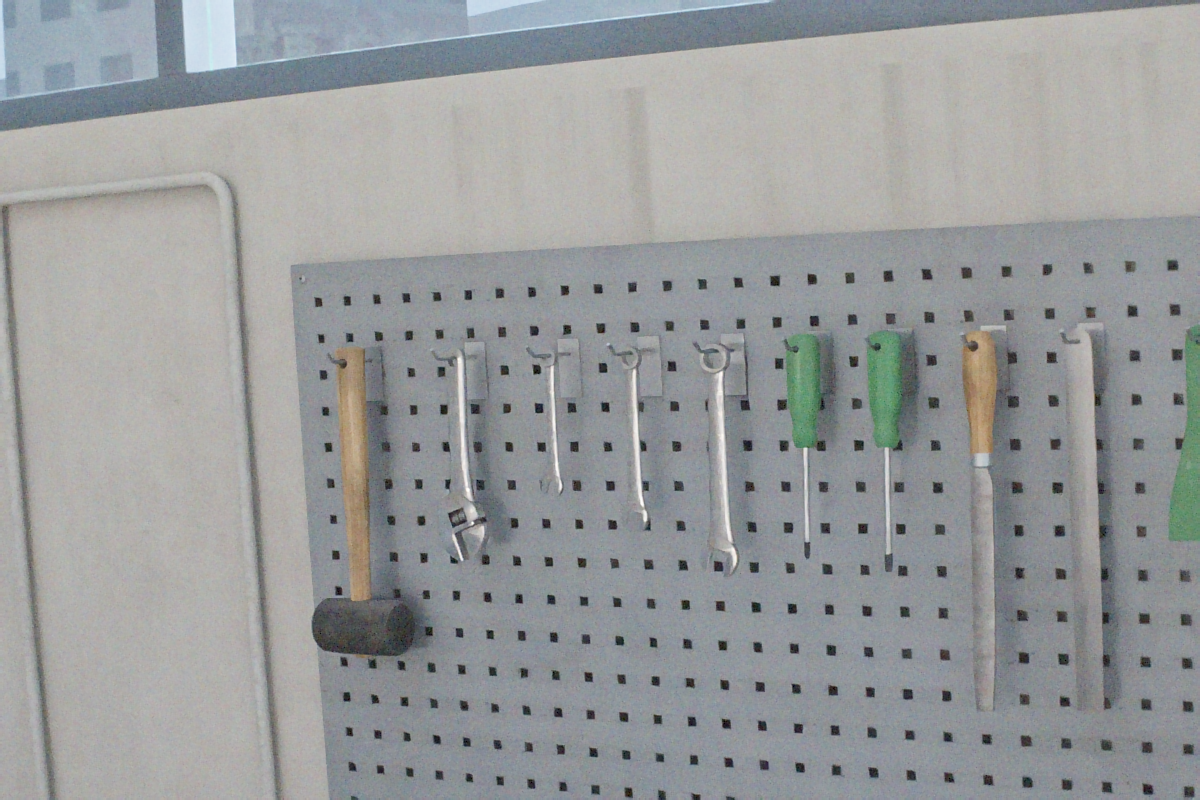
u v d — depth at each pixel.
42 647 2.688
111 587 2.616
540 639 2.281
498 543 2.297
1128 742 1.964
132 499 2.585
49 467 2.652
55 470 2.647
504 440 2.282
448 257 2.297
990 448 1.960
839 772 2.140
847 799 2.116
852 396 2.076
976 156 2.012
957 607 2.040
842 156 2.081
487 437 2.292
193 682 2.562
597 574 2.239
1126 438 1.941
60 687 2.678
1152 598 1.941
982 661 1.969
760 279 2.115
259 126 2.437
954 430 2.026
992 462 1.964
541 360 2.202
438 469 2.328
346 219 2.386
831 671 2.113
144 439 2.566
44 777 2.687
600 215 2.222
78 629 2.652
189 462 2.533
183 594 2.557
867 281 2.058
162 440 2.552
